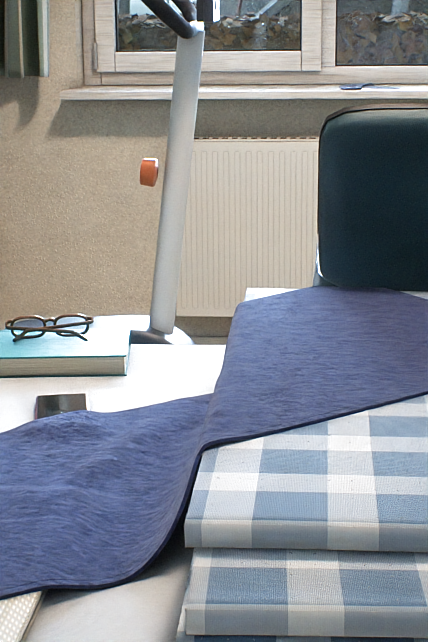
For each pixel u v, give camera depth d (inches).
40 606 44.83
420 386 55.63
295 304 70.43
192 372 72.56
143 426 62.04
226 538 41.93
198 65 87.41
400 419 51.85
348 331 64.84
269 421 51.23
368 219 75.15
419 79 148.00
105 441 60.92
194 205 145.90
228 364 59.00
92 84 151.38
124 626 43.34
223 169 144.63
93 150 149.49
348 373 57.62
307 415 51.97
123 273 153.14
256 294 73.21
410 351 61.10
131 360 75.08
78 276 153.72
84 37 149.99
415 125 69.75
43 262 153.62
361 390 55.16
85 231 152.16
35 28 143.28
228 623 38.20
